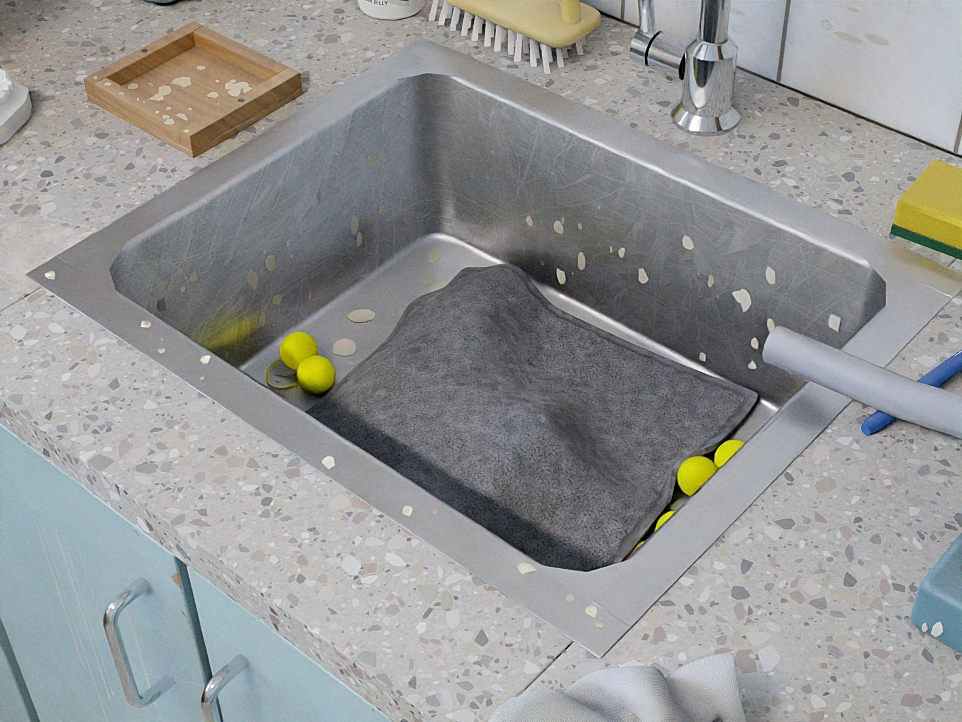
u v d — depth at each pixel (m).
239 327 1.161
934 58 1.061
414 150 1.232
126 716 1.119
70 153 1.117
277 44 1.226
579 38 1.169
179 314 1.101
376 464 0.875
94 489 0.898
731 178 1.075
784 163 1.089
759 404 1.139
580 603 0.798
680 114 1.123
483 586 0.809
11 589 1.145
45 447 0.917
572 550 1.031
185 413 0.912
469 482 1.036
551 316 1.211
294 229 1.160
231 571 0.822
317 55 1.212
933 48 1.057
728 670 0.716
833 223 1.034
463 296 1.186
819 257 1.026
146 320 0.974
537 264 1.237
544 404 1.094
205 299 1.116
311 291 1.210
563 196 1.170
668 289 1.146
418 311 1.193
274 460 0.881
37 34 1.245
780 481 0.860
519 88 1.167
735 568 0.814
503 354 1.155
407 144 1.223
